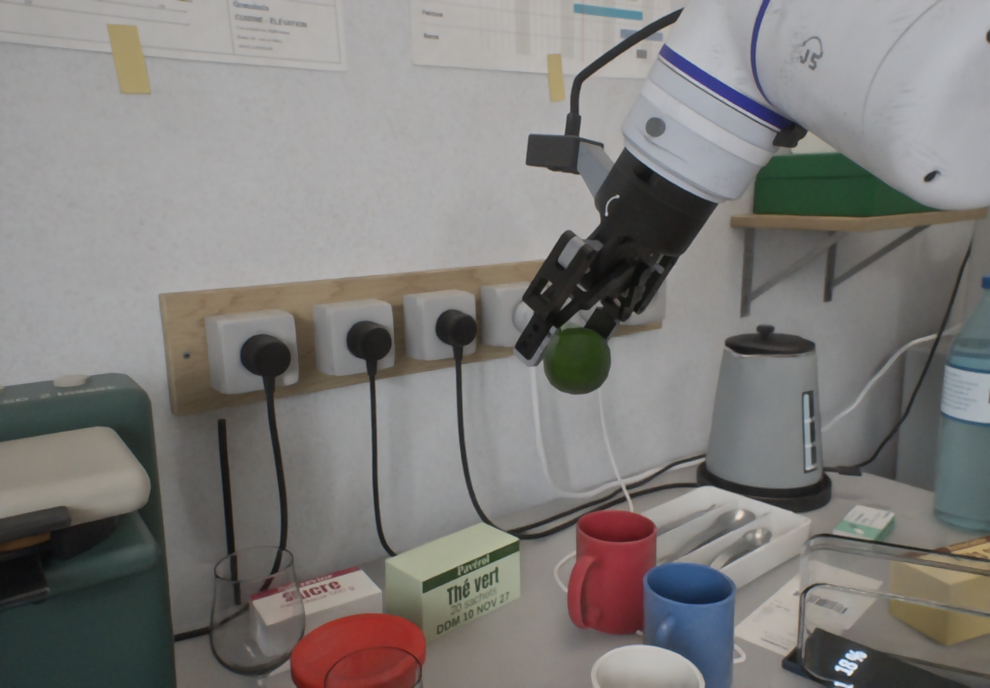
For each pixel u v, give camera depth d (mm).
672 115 508
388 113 917
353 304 877
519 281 1048
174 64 777
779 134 512
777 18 433
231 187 824
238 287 836
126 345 789
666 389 1291
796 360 1090
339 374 860
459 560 831
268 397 800
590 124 1103
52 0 714
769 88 456
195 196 805
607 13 1088
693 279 1288
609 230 552
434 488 1040
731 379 1121
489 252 1033
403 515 1017
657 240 547
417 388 999
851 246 1549
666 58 514
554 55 1045
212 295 812
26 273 732
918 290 1730
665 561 935
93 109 743
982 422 1011
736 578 893
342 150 890
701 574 765
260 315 813
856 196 1186
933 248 1737
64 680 609
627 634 822
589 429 1198
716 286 1326
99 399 590
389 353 893
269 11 820
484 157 1005
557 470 1170
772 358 1088
